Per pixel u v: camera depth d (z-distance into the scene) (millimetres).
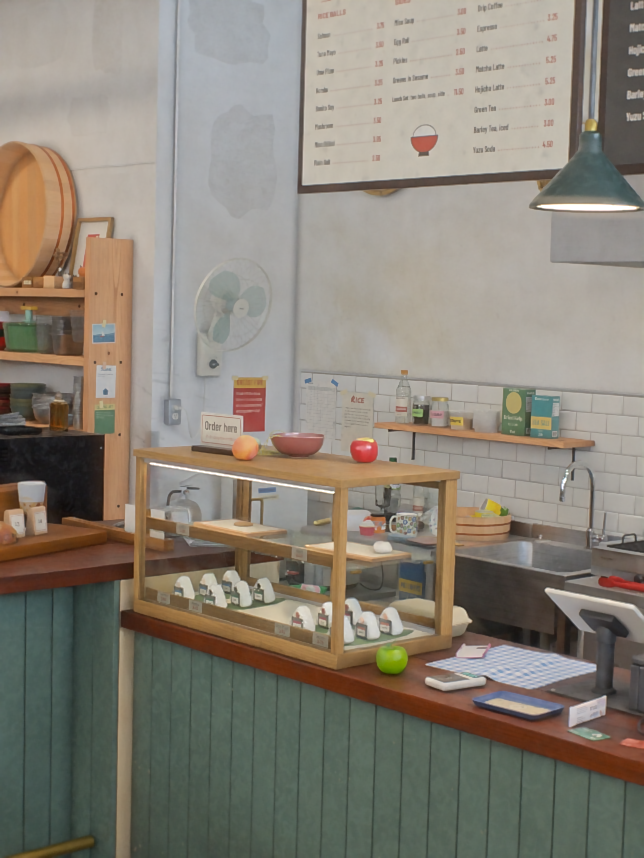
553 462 6117
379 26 4207
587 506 5996
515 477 6271
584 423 5994
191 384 6884
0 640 4401
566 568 5955
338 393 7063
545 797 3298
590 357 5967
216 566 4645
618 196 3209
